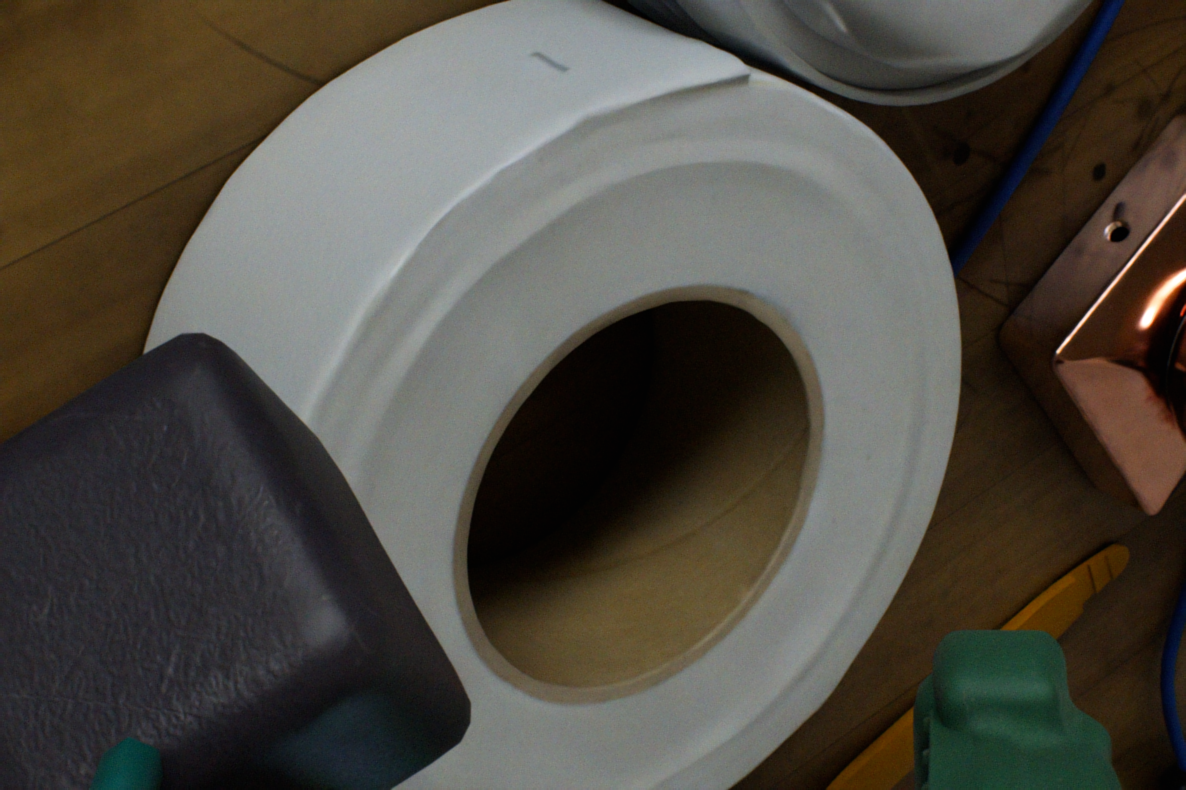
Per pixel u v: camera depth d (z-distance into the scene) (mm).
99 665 116
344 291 345
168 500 119
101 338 377
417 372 351
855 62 395
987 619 560
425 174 351
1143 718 623
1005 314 519
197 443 119
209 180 378
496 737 394
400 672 119
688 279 379
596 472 459
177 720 114
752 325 407
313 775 123
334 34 382
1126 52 509
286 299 354
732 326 417
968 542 544
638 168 362
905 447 429
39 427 122
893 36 382
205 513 118
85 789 114
